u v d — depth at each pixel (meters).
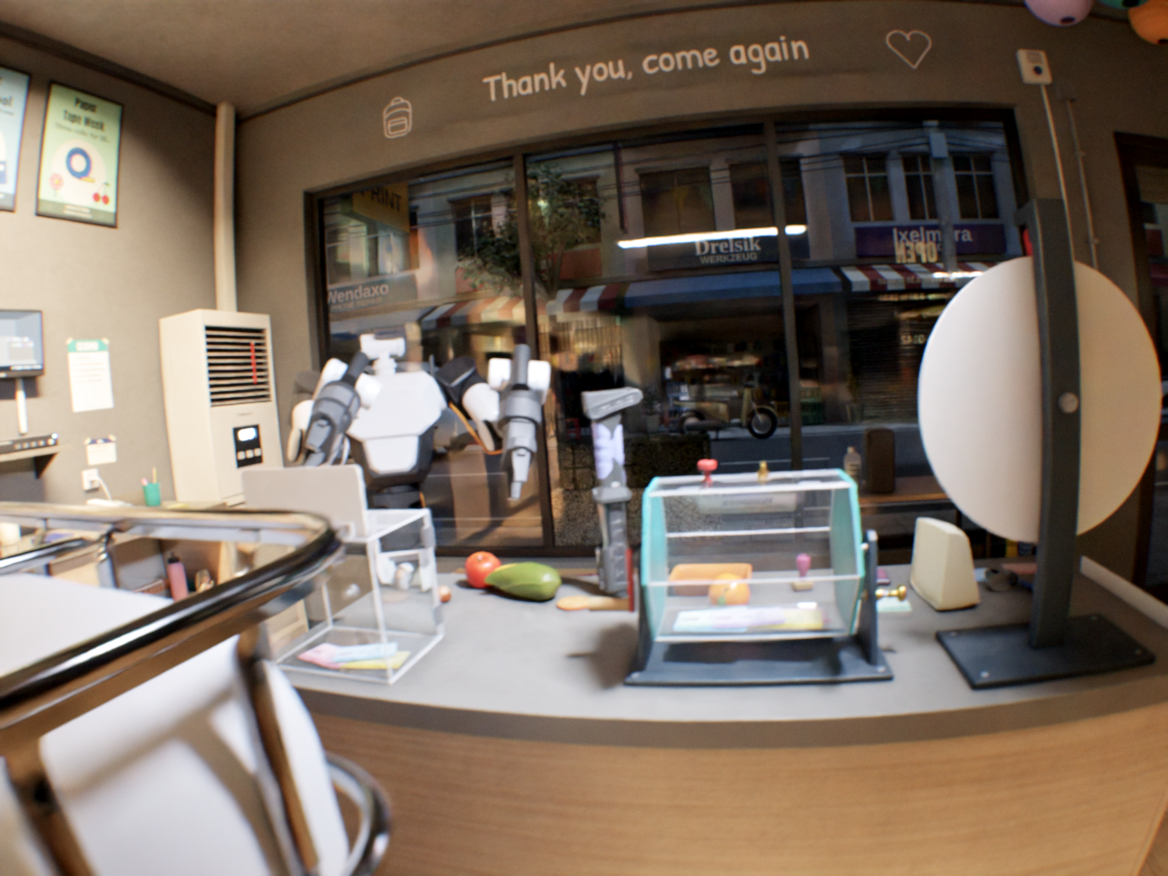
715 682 0.701
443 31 2.566
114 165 2.235
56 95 1.850
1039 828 0.564
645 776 0.671
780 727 0.615
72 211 2.041
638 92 2.519
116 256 2.310
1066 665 0.573
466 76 2.685
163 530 0.516
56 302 2.009
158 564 2.499
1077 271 0.601
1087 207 2.080
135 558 2.370
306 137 2.915
